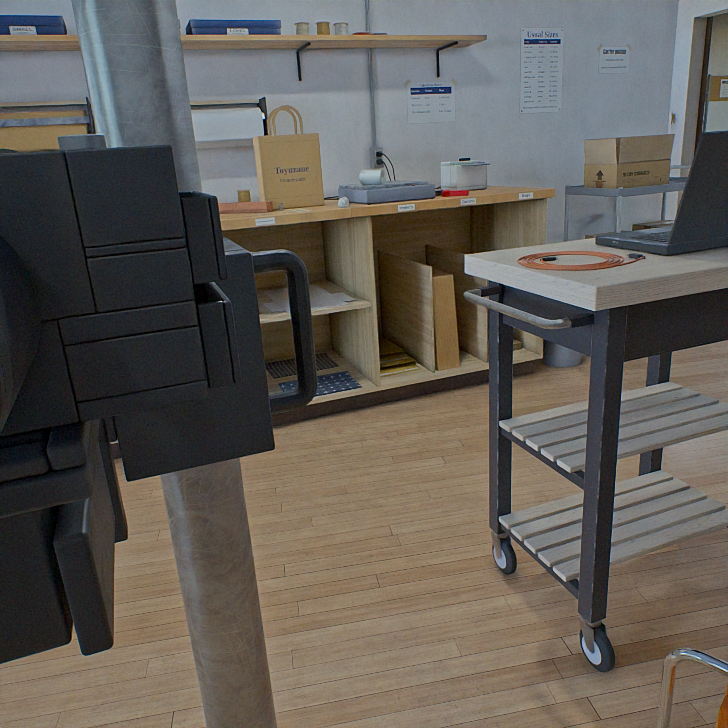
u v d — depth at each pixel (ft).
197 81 9.421
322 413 9.304
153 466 1.348
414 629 5.055
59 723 4.407
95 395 0.569
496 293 4.797
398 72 10.474
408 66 10.507
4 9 8.353
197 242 0.574
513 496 6.866
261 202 8.389
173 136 1.259
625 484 5.837
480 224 11.304
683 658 3.583
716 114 32.273
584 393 9.518
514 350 10.580
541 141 11.796
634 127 12.462
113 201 0.531
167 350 0.581
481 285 9.801
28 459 0.530
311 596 5.513
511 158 11.666
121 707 4.504
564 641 4.833
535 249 4.919
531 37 11.153
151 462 1.344
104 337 0.558
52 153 0.506
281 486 7.398
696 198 4.116
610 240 4.749
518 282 4.264
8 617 0.619
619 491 5.729
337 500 7.019
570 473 4.421
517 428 5.019
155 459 1.345
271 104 9.888
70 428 0.565
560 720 4.177
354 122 10.435
